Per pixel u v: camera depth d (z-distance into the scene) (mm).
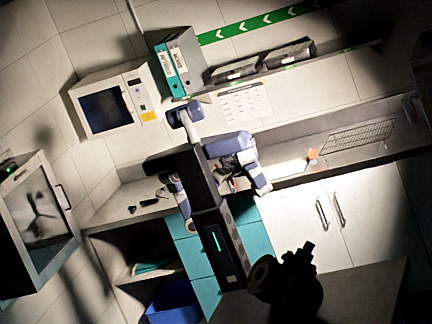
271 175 5346
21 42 5655
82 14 5953
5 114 5346
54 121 5771
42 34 5877
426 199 5064
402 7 5373
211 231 4832
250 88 5813
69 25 6007
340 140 5503
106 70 5969
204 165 4772
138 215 5591
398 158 5001
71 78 6059
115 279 5935
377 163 5044
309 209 5282
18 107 5473
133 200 5894
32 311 5149
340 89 5654
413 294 5360
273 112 5830
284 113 5812
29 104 5578
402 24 5408
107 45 5983
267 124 5871
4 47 5488
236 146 4736
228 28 5712
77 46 6045
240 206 5398
